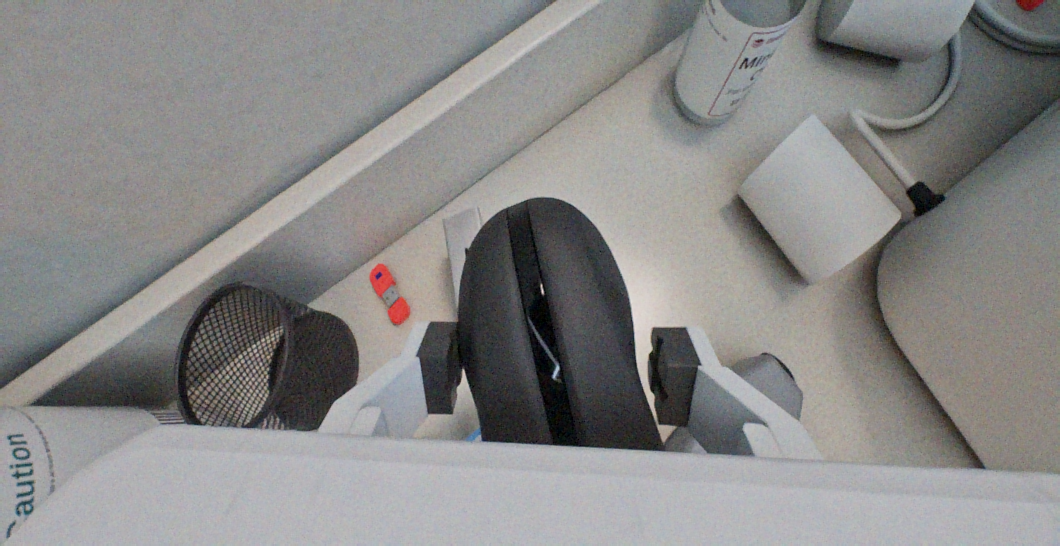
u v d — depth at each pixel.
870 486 0.064
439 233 0.359
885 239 0.320
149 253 0.256
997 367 0.230
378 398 0.099
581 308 0.099
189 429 0.082
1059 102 0.297
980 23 0.351
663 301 0.326
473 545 0.060
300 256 0.299
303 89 0.234
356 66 0.243
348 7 0.214
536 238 0.105
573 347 0.098
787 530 0.059
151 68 0.184
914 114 0.341
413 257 0.357
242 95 0.217
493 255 0.106
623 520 0.062
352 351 0.331
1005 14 0.355
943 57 0.351
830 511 0.061
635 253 0.337
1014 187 0.209
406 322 0.343
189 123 0.211
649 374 0.120
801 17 0.374
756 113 0.356
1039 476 0.064
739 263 0.327
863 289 0.312
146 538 0.064
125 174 0.212
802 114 0.352
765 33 0.265
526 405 0.098
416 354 0.110
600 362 0.098
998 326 0.220
